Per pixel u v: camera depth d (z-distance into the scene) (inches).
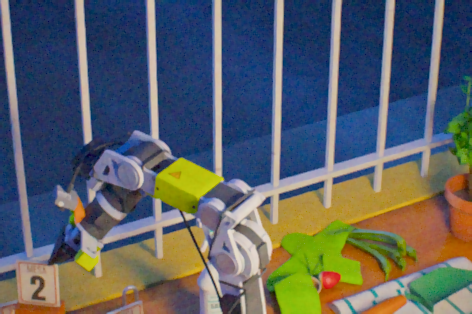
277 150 85.79
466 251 85.30
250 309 62.56
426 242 86.53
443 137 95.12
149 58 76.24
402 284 80.13
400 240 82.20
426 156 94.93
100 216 64.08
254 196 60.71
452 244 86.23
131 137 64.69
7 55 70.39
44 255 78.26
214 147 82.80
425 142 94.26
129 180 61.98
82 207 65.18
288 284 78.14
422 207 91.39
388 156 92.00
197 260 84.26
